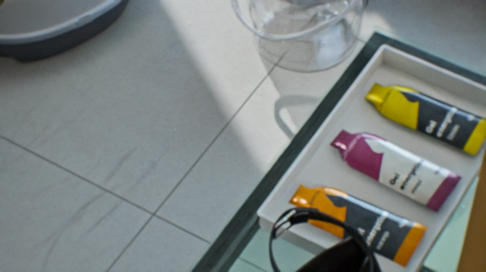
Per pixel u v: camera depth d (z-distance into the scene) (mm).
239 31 2546
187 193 2268
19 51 2439
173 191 2272
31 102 2420
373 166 1114
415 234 1067
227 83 2449
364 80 1187
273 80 2454
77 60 2495
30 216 2236
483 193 762
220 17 2574
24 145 2347
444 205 1099
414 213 1093
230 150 2335
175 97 2426
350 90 1163
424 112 1155
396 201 1102
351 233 900
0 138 2359
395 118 1156
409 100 1165
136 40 2531
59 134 2365
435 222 1087
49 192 2272
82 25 2453
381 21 2562
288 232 1059
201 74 2466
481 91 1167
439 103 1164
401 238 1062
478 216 781
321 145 1147
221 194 2265
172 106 2410
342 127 1161
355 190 1111
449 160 1133
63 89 2443
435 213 1093
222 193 2267
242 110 2401
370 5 2595
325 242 1074
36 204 2254
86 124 2381
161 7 2596
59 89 2443
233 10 2399
